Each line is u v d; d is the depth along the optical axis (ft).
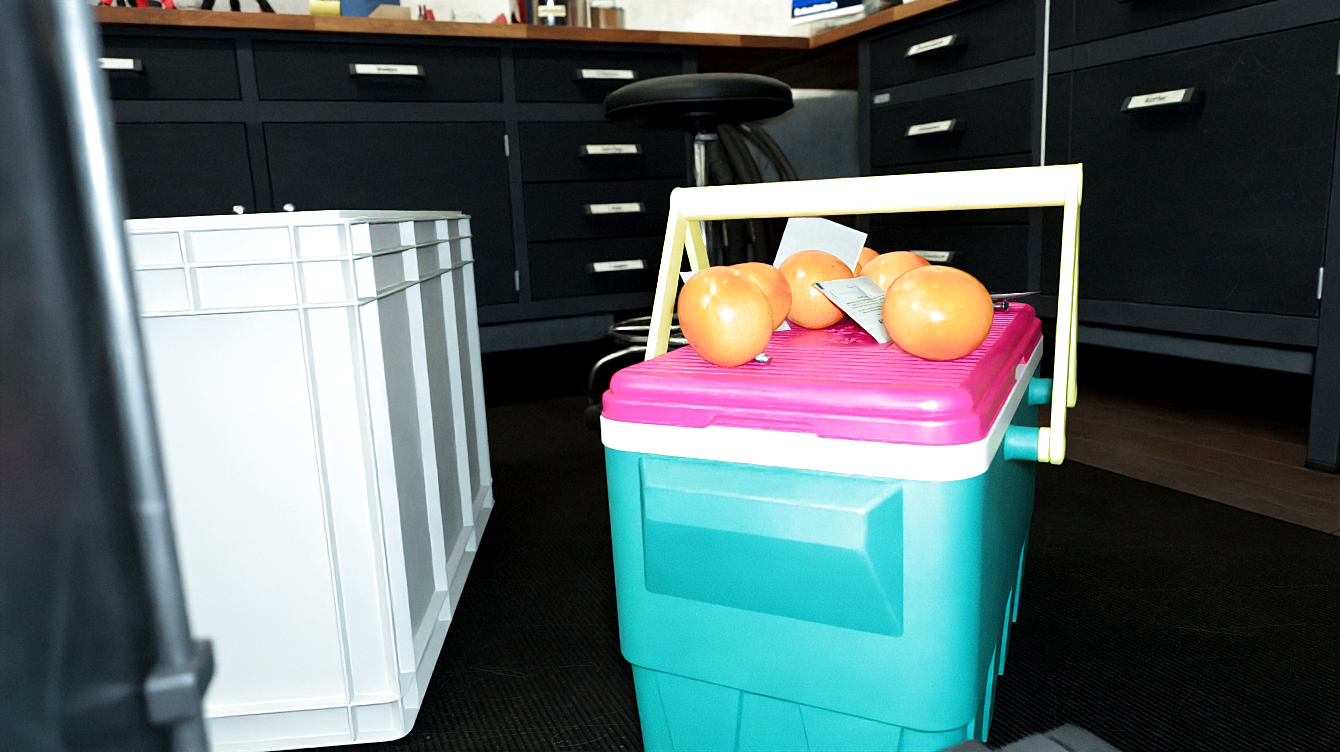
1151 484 4.078
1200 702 2.327
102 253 0.668
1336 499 3.787
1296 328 4.189
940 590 1.578
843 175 10.599
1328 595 2.889
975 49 5.807
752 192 2.310
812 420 1.621
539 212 6.655
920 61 6.290
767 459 1.671
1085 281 5.242
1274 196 4.211
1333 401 4.076
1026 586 3.060
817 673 1.717
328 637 2.254
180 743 0.745
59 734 0.552
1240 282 4.407
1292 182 4.130
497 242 6.554
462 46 6.239
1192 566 3.157
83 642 0.603
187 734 0.745
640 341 4.854
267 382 2.122
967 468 1.535
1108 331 7.695
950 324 1.706
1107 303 5.119
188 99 5.587
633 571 1.877
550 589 3.222
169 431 2.126
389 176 6.162
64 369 0.619
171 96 5.540
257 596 2.220
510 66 6.398
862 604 1.614
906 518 1.571
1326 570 3.073
